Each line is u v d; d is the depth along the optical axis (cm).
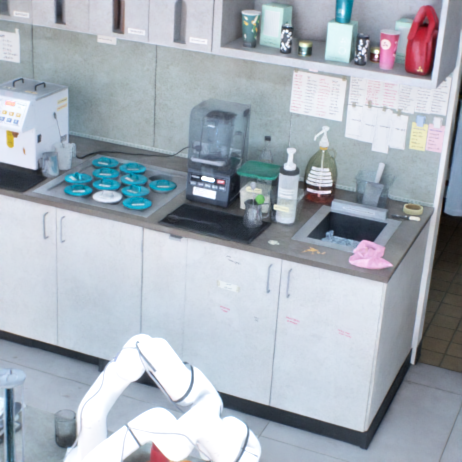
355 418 463.0
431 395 515.3
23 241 502.3
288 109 516.8
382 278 430.1
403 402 507.7
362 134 505.2
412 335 533.6
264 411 486.0
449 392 518.9
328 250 450.6
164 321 486.9
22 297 515.7
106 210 477.2
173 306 481.6
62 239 492.3
